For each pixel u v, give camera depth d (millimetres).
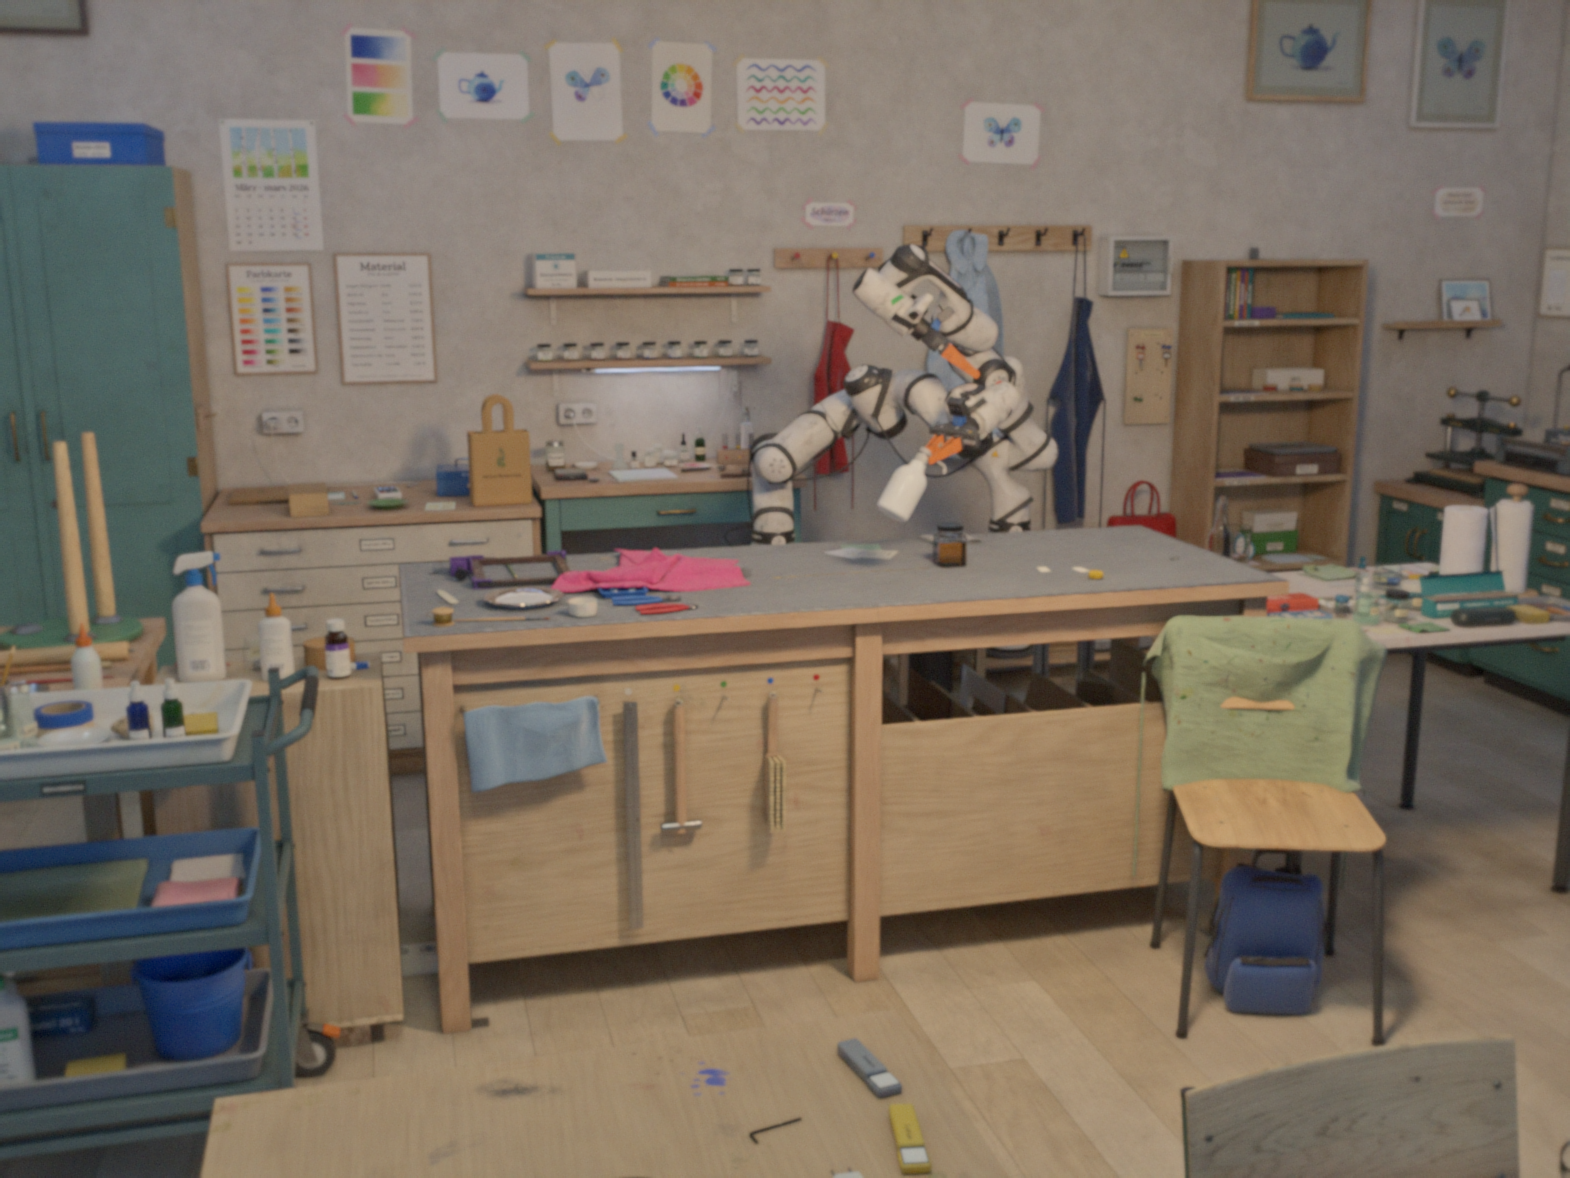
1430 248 6339
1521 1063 3258
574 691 3344
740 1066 1812
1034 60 5758
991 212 5840
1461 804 4755
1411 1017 3452
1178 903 4051
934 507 6034
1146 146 5939
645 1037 3377
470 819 3346
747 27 5473
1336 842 3267
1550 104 6338
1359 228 6240
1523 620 3895
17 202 4575
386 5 5165
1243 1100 1630
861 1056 1802
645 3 5370
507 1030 3409
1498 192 6364
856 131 5648
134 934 2711
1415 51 6126
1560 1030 3393
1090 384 6038
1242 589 3622
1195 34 5894
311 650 3281
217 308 5232
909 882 3647
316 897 3226
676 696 3405
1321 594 4222
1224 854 3832
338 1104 1735
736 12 5453
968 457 3936
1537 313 6521
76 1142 2724
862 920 3592
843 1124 1692
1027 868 3719
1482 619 3847
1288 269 6170
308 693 2846
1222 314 5818
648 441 5696
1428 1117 1701
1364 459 6471
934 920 3955
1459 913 3985
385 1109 1725
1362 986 3596
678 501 5211
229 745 2687
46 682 3182
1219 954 3488
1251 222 6116
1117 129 5896
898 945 3814
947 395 3894
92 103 5008
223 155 5135
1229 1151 1624
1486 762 5137
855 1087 1766
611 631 3262
